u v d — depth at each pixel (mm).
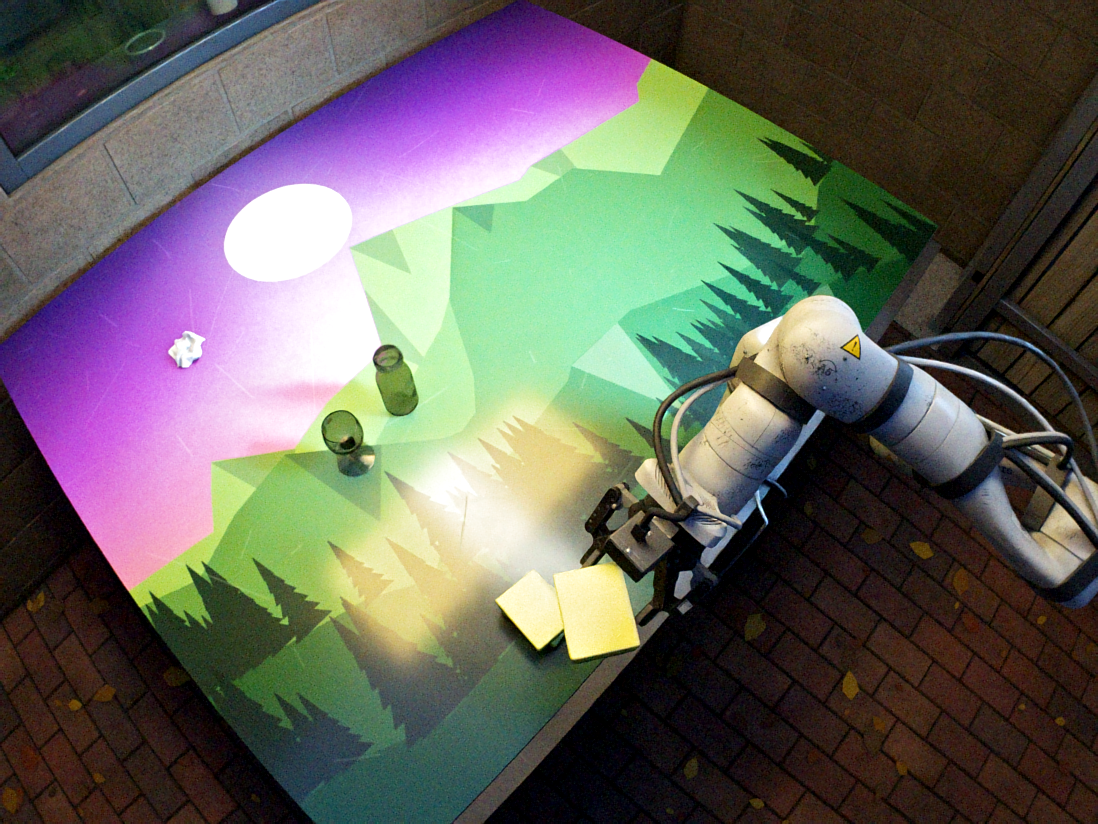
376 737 882
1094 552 480
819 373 495
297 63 1485
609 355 1189
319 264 1278
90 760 1557
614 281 1268
